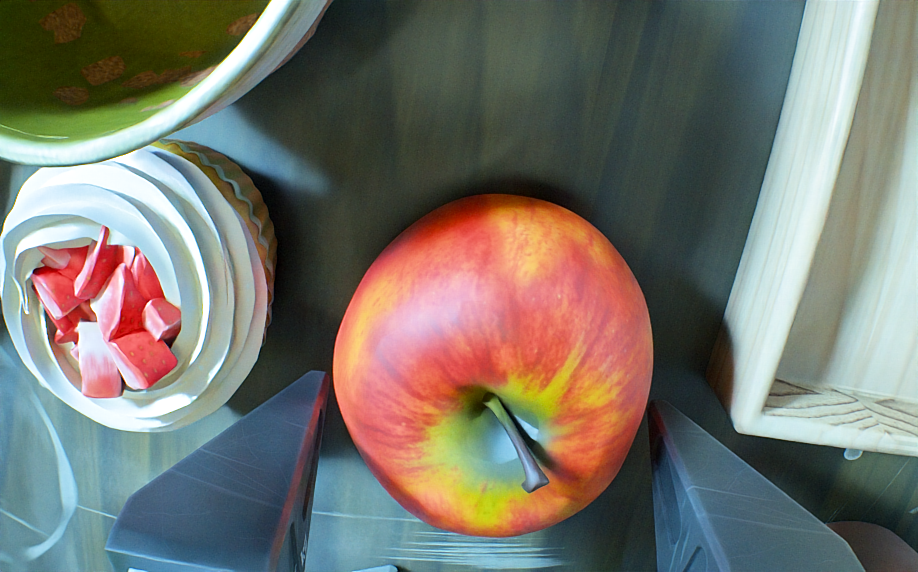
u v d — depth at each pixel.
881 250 0.176
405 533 0.209
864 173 0.169
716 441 0.146
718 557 0.112
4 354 0.192
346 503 0.206
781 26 0.164
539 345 0.127
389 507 0.206
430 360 0.129
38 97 0.118
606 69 0.168
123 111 0.124
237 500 0.111
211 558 0.098
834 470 0.203
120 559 0.097
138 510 0.104
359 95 0.170
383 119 0.172
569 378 0.129
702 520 0.122
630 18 0.165
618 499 0.205
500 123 0.173
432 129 0.173
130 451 0.201
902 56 0.160
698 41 0.166
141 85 0.137
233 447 0.124
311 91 0.170
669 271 0.184
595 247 0.140
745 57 0.167
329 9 0.164
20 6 0.127
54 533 0.213
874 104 0.164
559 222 0.140
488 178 0.177
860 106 0.164
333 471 0.202
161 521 0.103
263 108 0.171
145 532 0.100
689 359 0.191
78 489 0.207
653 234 0.181
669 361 0.192
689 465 0.137
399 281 0.134
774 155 0.170
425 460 0.134
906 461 0.203
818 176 0.147
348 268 0.184
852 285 0.179
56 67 0.130
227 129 0.172
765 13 0.163
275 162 0.175
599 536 0.209
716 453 0.142
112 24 0.147
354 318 0.139
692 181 0.177
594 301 0.131
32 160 0.099
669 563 0.133
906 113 0.164
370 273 0.145
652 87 0.170
